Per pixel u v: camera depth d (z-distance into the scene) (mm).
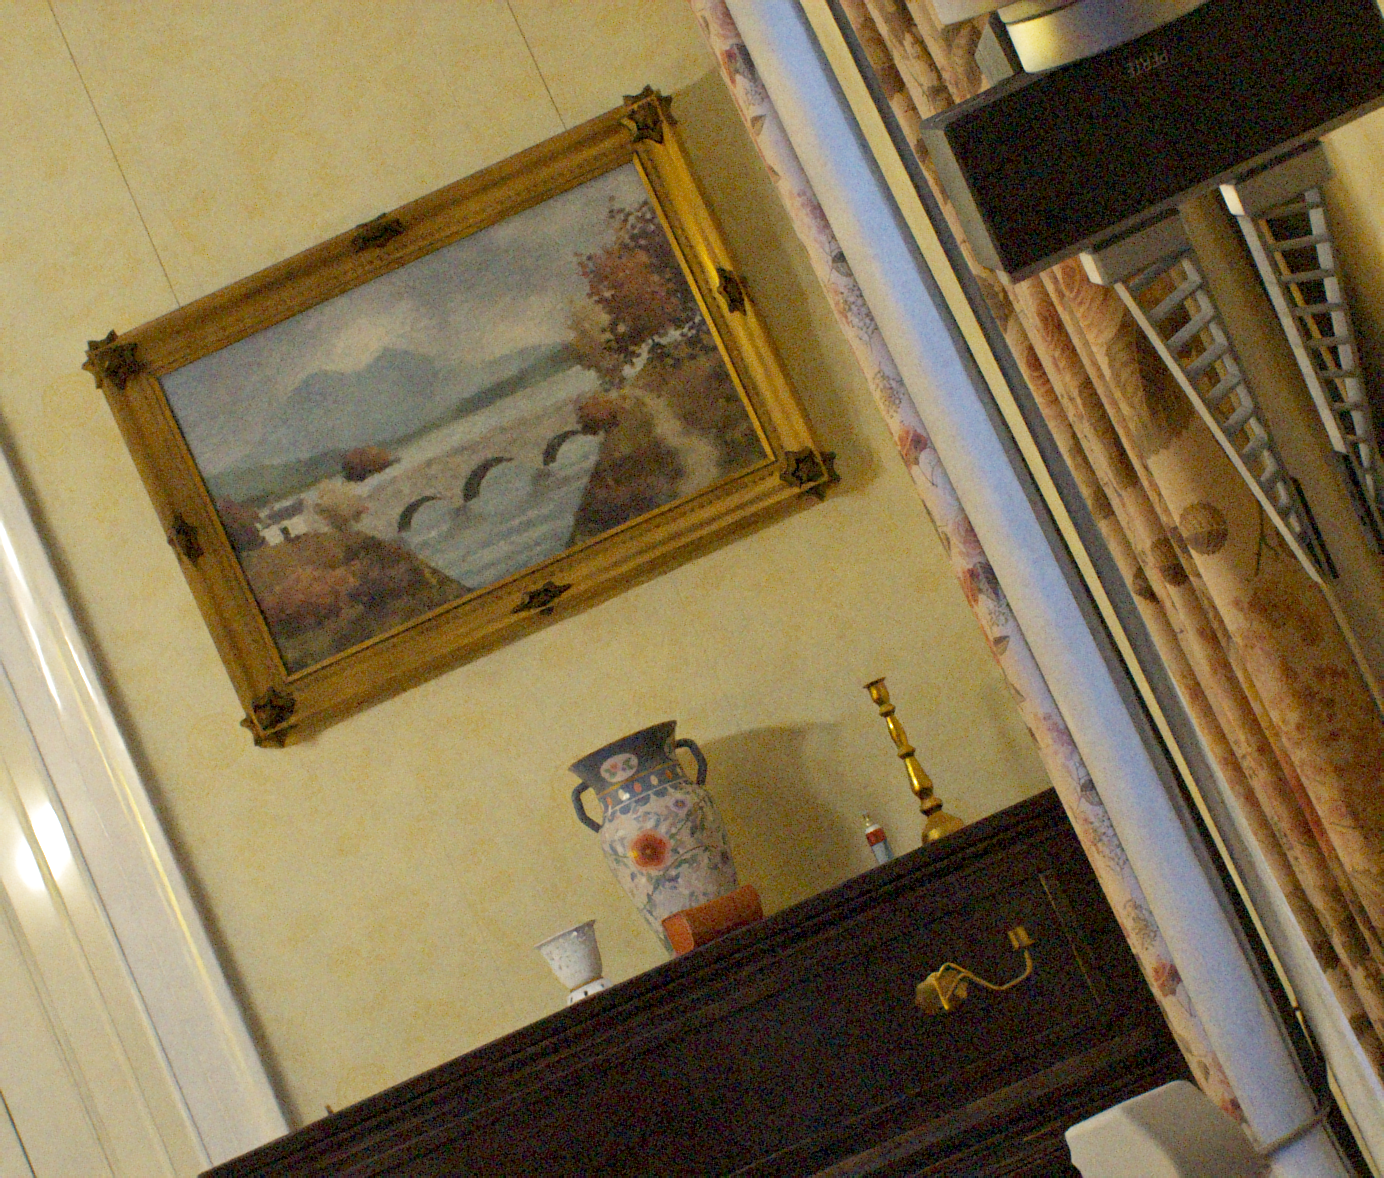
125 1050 5798
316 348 5495
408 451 5481
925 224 4255
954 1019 4919
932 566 5448
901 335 3708
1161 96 902
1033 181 901
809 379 5502
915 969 4933
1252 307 2027
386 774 5471
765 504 5407
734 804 5424
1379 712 1960
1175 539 2000
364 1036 5421
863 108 4368
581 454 5470
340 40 5632
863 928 4946
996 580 3707
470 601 5455
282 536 5482
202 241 5606
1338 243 1995
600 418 5471
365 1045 5419
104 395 5484
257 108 5628
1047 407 2219
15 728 5883
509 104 5597
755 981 4948
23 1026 5816
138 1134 5790
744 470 5447
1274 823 2141
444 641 5432
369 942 5439
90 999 5826
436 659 5417
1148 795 3663
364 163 5603
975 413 3698
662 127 5445
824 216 3749
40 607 5522
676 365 5471
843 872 5397
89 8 5672
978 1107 4896
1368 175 1847
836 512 5471
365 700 5449
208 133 5629
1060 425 2213
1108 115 901
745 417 5462
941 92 2126
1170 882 3655
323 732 5488
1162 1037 4894
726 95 5572
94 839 5479
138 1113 5795
